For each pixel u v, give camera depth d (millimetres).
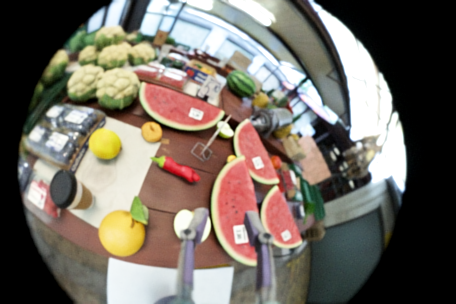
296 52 966
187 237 61
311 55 698
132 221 130
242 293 770
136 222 137
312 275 1407
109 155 178
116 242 95
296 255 1550
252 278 940
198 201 287
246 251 197
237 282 846
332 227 1686
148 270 208
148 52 319
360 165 290
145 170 249
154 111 287
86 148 164
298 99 3808
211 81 344
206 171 347
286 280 1108
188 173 270
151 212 214
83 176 147
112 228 101
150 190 235
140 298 133
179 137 352
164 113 301
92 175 164
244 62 1322
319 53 504
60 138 89
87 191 119
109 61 199
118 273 150
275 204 318
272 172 358
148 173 250
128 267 181
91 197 132
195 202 281
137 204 148
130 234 116
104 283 279
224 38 2839
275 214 315
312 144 2356
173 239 209
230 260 241
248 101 859
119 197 187
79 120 133
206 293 234
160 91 266
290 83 4167
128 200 197
